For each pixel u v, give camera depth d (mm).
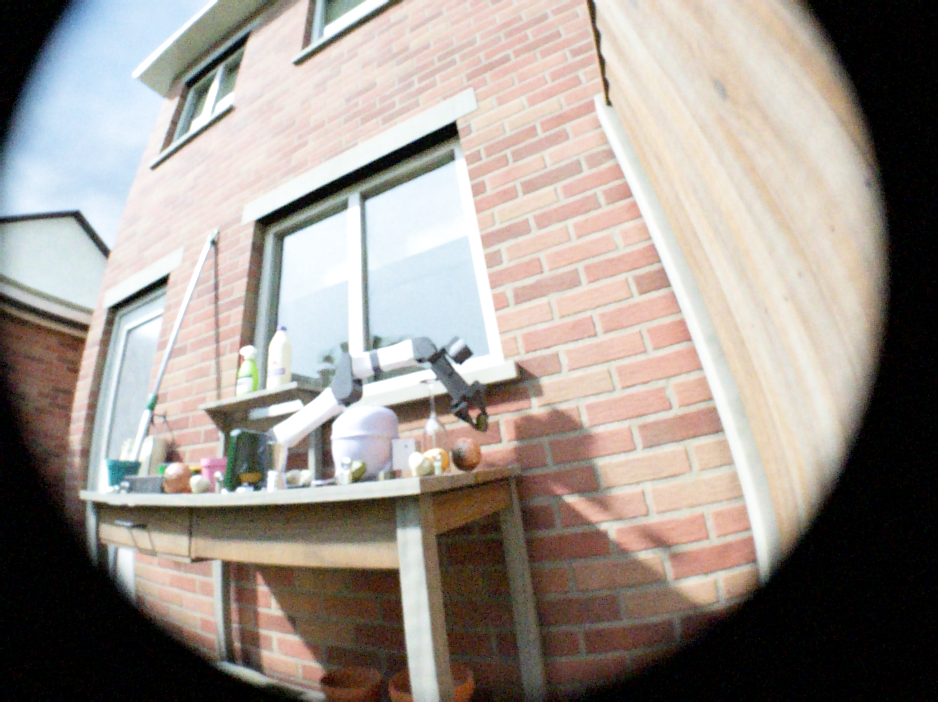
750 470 719
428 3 2112
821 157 290
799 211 358
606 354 1037
